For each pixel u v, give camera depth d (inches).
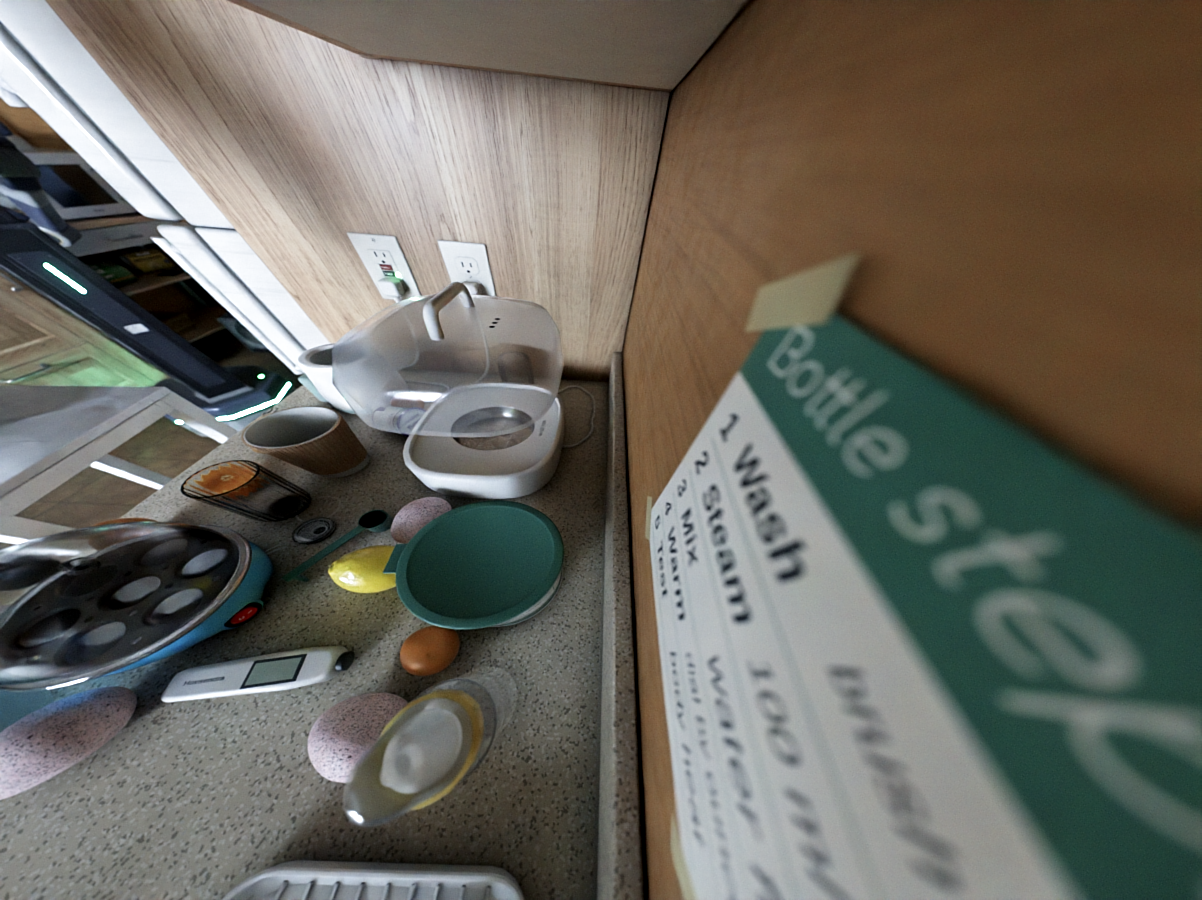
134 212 68.43
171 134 14.32
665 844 5.85
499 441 18.86
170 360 49.68
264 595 13.19
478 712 7.56
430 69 12.51
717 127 6.72
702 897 3.98
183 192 16.85
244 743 10.01
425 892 8.16
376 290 20.77
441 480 15.07
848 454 2.39
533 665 12.12
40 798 8.92
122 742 9.83
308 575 13.92
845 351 2.53
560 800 9.64
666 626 6.33
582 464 20.23
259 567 12.48
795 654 2.67
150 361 48.14
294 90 13.07
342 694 11.06
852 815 2.03
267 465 18.23
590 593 14.29
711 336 5.93
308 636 12.25
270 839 8.71
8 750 8.19
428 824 9.11
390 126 13.96
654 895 6.18
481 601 9.46
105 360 59.53
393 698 10.16
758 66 4.98
